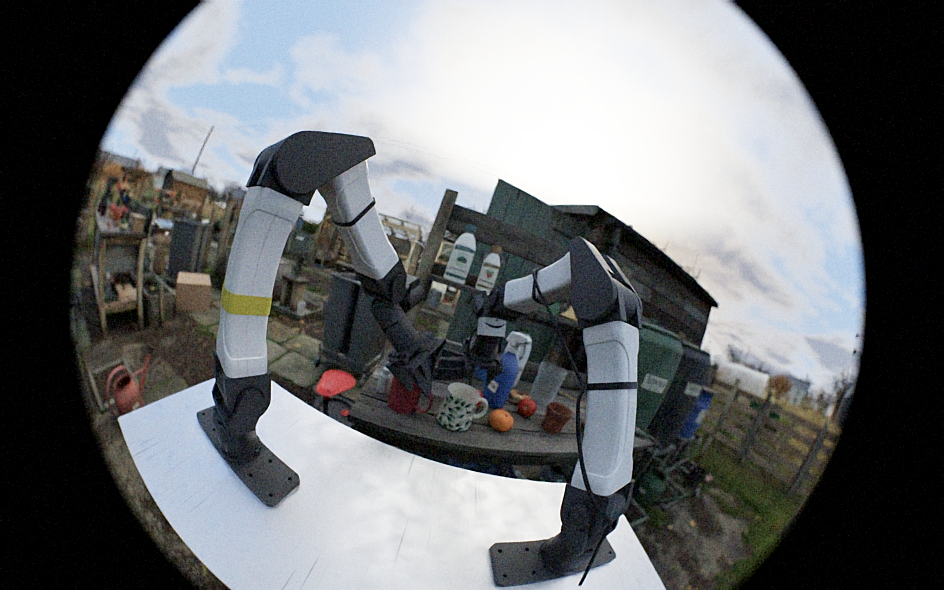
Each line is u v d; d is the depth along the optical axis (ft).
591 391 0.732
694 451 4.910
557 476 2.718
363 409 1.494
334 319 5.611
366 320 5.597
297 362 5.320
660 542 1.540
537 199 5.300
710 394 4.509
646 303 5.590
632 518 2.460
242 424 0.465
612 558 0.417
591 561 0.353
